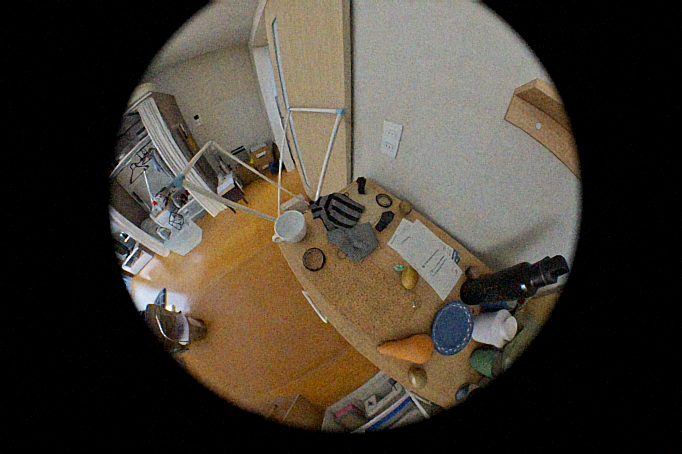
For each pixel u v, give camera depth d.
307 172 1.096
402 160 0.374
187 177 0.834
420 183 0.362
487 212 0.208
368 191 0.474
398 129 0.318
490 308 0.116
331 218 0.377
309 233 0.358
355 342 0.158
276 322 0.623
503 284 0.089
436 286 0.225
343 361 0.437
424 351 0.095
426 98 0.210
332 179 0.757
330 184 0.822
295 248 0.323
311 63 0.329
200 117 0.911
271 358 0.382
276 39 0.346
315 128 0.589
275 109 1.296
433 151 0.276
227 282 0.774
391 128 0.332
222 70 0.750
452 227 0.325
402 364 0.106
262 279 0.874
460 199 0.268
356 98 0.361
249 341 0.440
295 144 1.000
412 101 0.241
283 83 0.594
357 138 0.476
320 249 0.319
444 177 0.285
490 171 0.171
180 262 0.723
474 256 0.256
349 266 0.286
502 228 0.175
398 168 0.404
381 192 0.473
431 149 0.277
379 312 0.202
